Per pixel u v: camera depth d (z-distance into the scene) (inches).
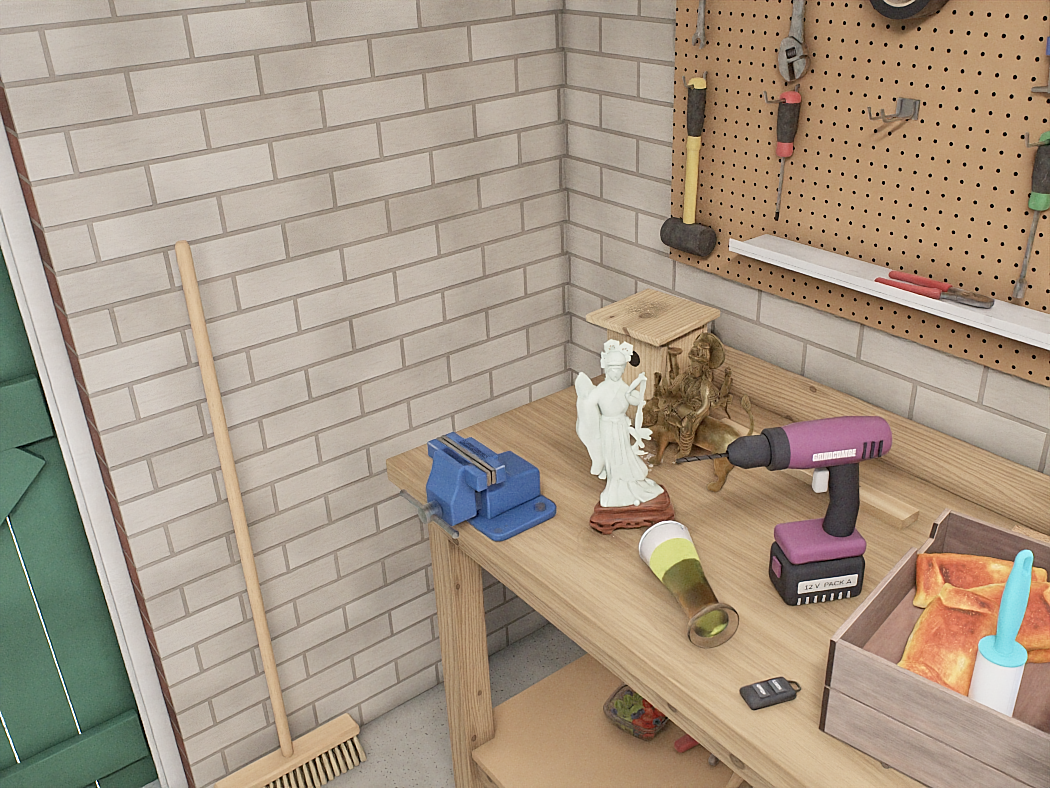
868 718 43.58
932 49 55.24
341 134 72.06
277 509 79.93
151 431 70.99
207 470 74.83
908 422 64.03
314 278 74.77
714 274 75.48
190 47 63.57
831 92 61.30
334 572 85.81
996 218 55.28
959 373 61.16
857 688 43.37
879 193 60.78
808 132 63.58
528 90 80.81
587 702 84.31
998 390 59.39
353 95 71.58
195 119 65.32
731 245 66.76
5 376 69.25
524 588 63.05
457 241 81.68
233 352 72.78
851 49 59.28
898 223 60.36
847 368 68.03
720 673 49.46
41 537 74.84
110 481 71.38
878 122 59.33
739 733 46.05
